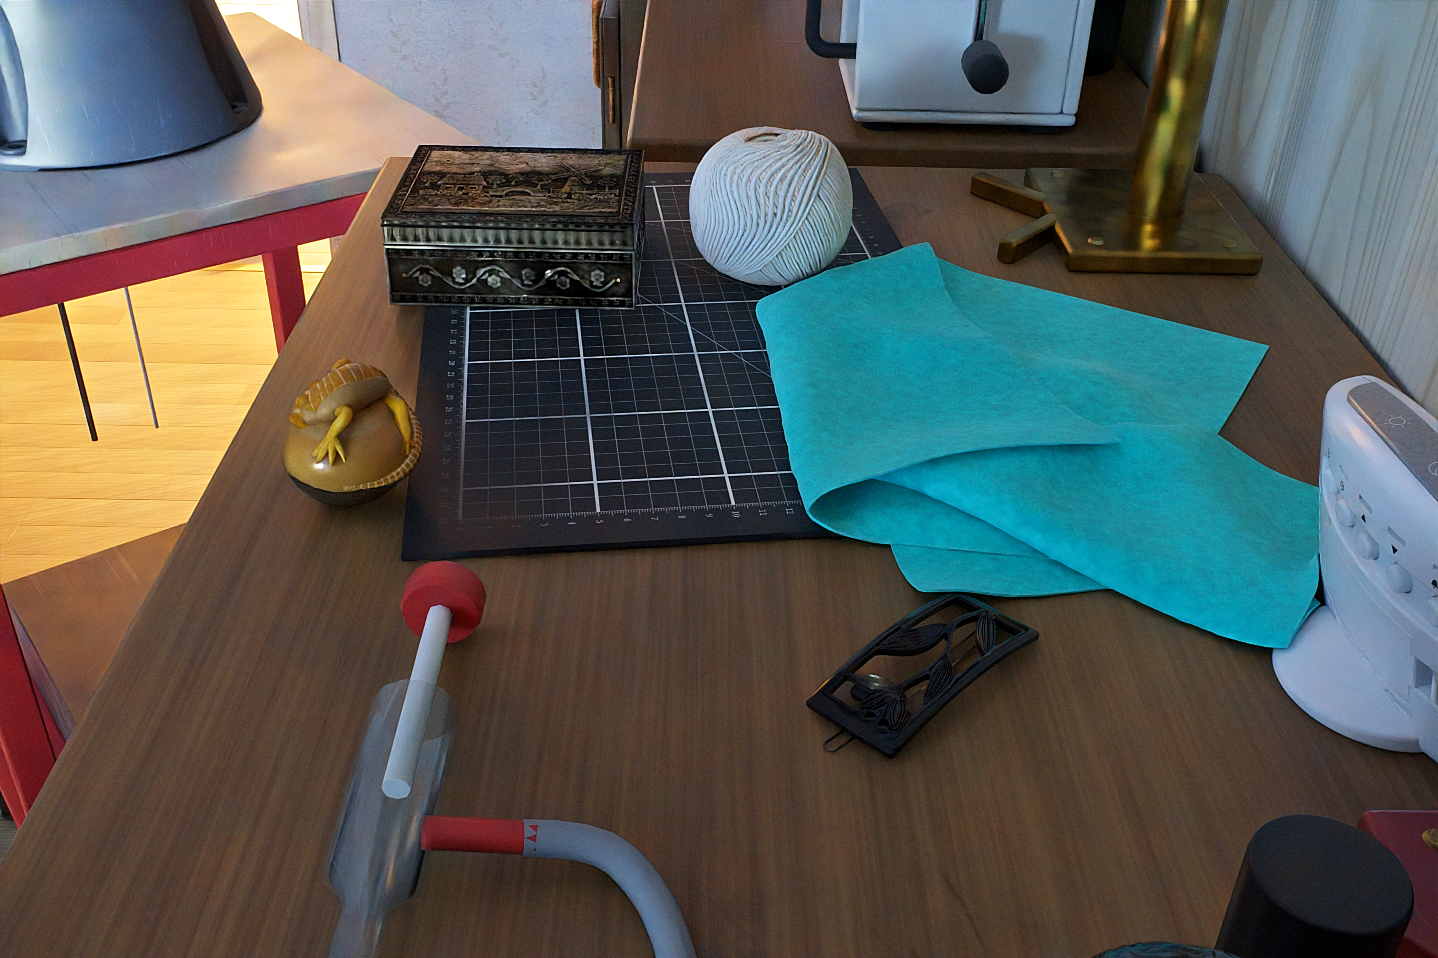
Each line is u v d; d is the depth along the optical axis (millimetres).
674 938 349
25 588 1347
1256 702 442
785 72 985
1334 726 430
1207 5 684
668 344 629
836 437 543
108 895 368
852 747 421
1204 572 482
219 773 406
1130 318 667
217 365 2388
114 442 2174
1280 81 765
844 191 660
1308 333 661
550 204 647
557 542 500
